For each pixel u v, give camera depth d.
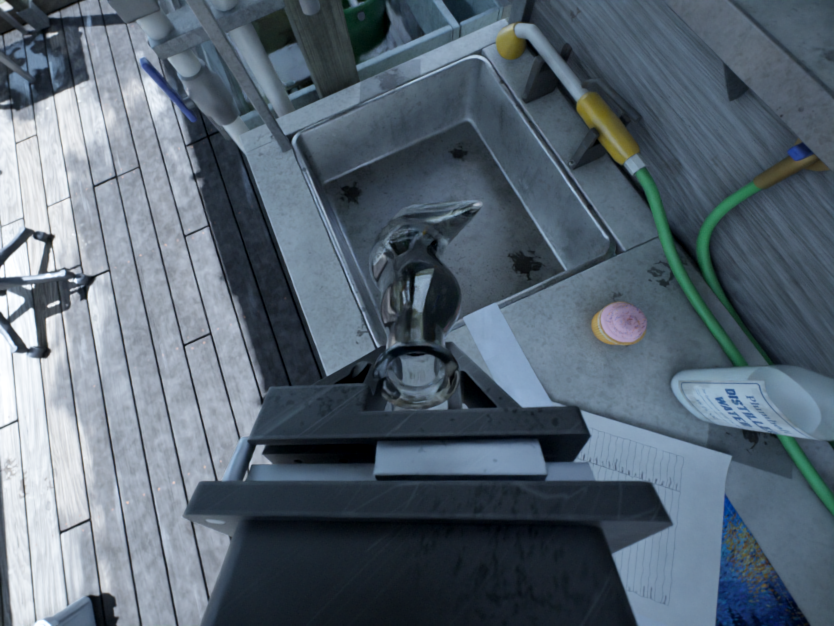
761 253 0.388
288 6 0.480
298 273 0.509
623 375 0.427
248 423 1.347
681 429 0.405
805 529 0.368
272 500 0.067
